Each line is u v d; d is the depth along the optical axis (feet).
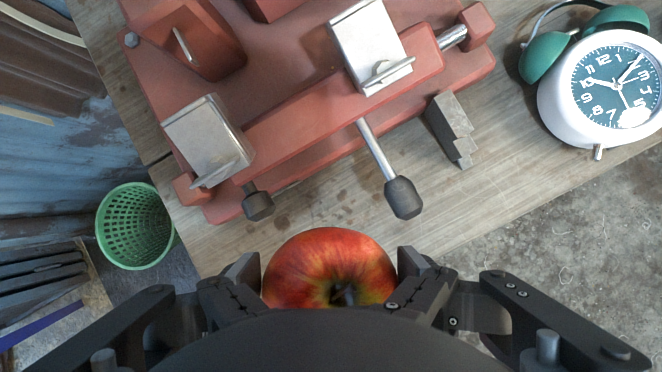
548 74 1.074
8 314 3.783
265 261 1.265
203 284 0.397
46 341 4.260
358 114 0.876
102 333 0.290
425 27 0.819
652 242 3.477
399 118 1.101
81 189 3.451
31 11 1.414
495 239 3.662
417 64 0.847
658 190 3.484
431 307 0.285
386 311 0.260
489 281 0.372
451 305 0.389
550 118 1.079
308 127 0.875
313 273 0.477
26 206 3.226
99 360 0.252
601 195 3.548
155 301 0.354
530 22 1.178
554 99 1.026
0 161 2.406
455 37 0.975
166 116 1.184
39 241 3.692
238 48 1.061
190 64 0.984
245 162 0.774
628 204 3.515
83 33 1.381
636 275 3.486
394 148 1.221
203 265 1.293
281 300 0.476
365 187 1.229
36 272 3.917
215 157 0.757
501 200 1.173
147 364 0.348
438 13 1.084
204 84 1.171
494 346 0.362
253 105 1.148
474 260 3.681
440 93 1.083
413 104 1.086
